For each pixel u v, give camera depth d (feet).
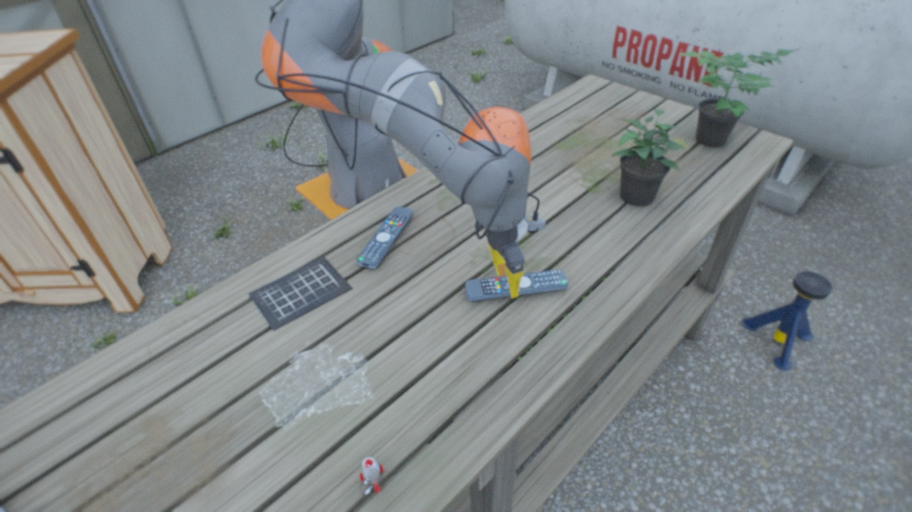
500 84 11.784
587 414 4.710
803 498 4.884
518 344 3.203
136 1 8.636
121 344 3.315
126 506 2.548
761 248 7.470
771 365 6.001
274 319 3.417
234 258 7.739
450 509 4.137
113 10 8.462
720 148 4.764
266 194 8.931
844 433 5.345
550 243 3.881
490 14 15.338
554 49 9.532
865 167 7.288
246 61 10.459
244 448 2.767
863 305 6.607
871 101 6.437
